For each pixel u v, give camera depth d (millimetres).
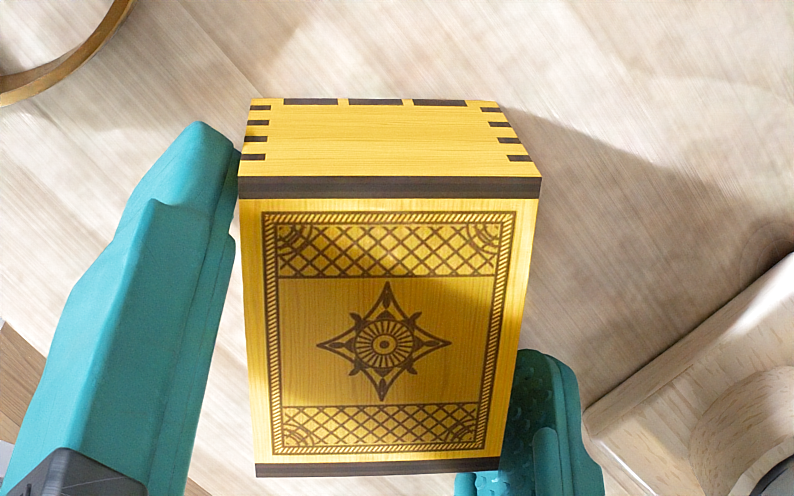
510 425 174
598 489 160
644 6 160
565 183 177
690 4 161
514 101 167
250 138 143
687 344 196
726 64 168
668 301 195
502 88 166
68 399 97
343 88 163
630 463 203
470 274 142
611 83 167
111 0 149
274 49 158
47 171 164
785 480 173
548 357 179
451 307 144
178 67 157
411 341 147
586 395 206
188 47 155
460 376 152
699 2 161
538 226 182
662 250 188
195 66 157
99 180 166
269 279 138
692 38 164
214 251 123
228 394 195
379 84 163
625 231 184
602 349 200
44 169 164
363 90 163
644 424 197
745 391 191
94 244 173
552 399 169
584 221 182
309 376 148
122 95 158
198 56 157
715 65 168
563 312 193
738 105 172
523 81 166
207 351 113
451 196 134
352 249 137
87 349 102
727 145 177
